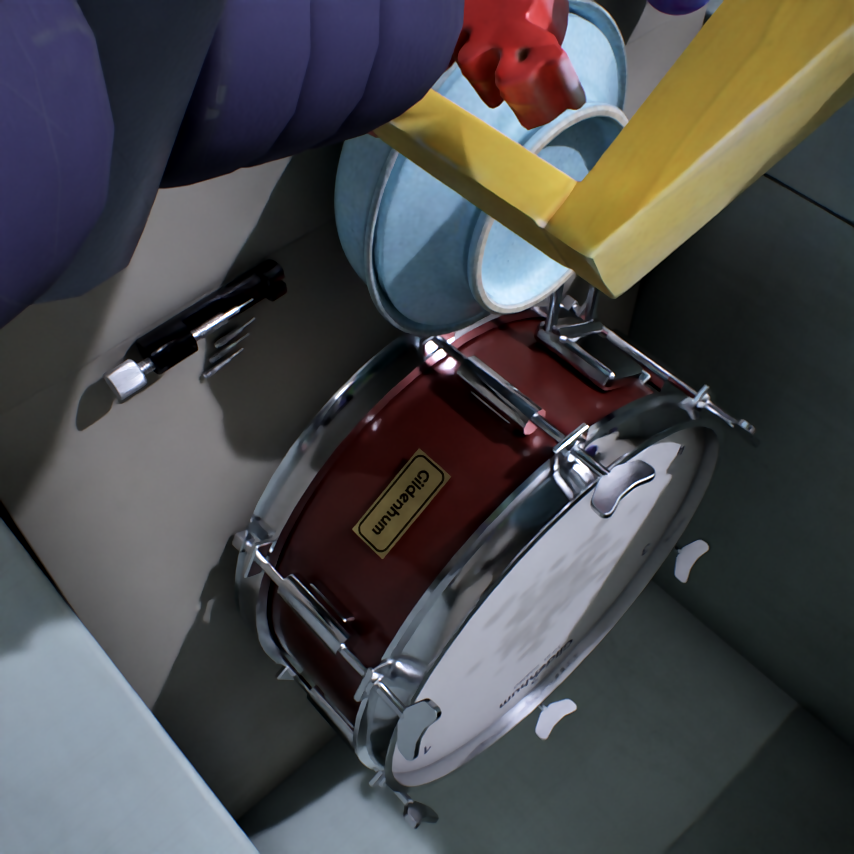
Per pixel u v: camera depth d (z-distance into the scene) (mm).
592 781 771
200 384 401
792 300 568
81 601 436
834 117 481
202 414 414
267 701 650
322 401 472
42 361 335
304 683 589
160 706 549
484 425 460
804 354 584
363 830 750
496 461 450
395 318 381
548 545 476
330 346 449
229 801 714
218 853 262
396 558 451
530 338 506
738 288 595
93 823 267
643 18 462
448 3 62
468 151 171
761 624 782
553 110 183
